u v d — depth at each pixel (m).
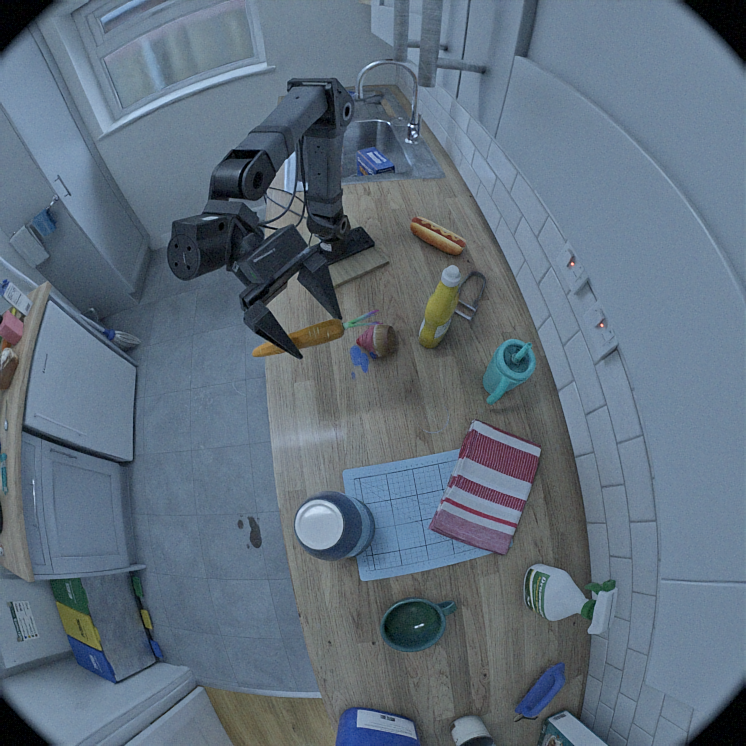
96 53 0.515
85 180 1.049
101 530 1.047
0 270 0.804
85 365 1.165
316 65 1.098
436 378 0.684
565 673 0.416
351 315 0.738
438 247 0.788
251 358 1.701
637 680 0.224
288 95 0.369
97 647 0.664
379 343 0.650
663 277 0.079
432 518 0.583
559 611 0.383
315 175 0.559
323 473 0.619
